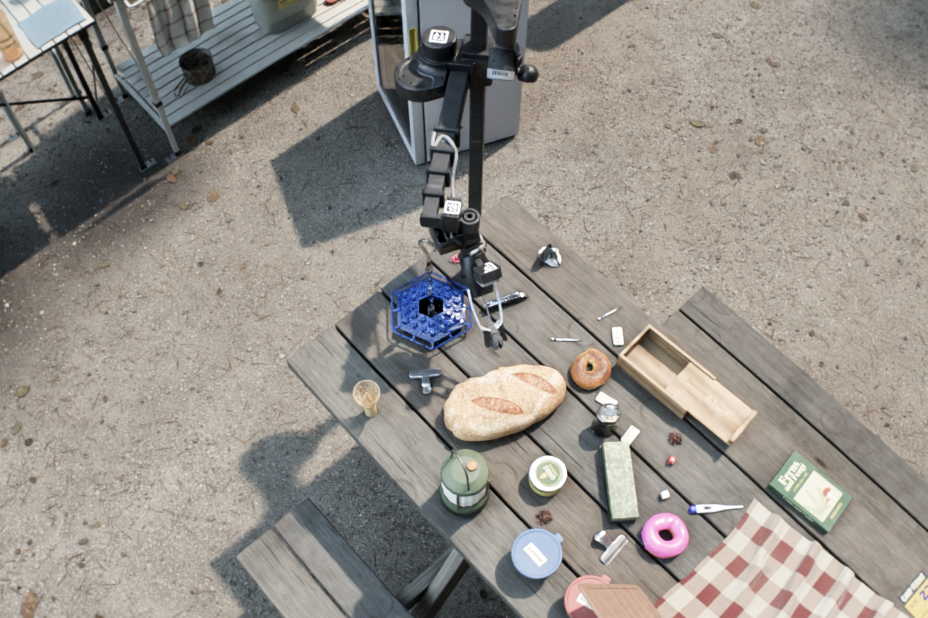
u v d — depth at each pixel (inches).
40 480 103.06
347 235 122.55
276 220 124.02
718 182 127.86
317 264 119.99
